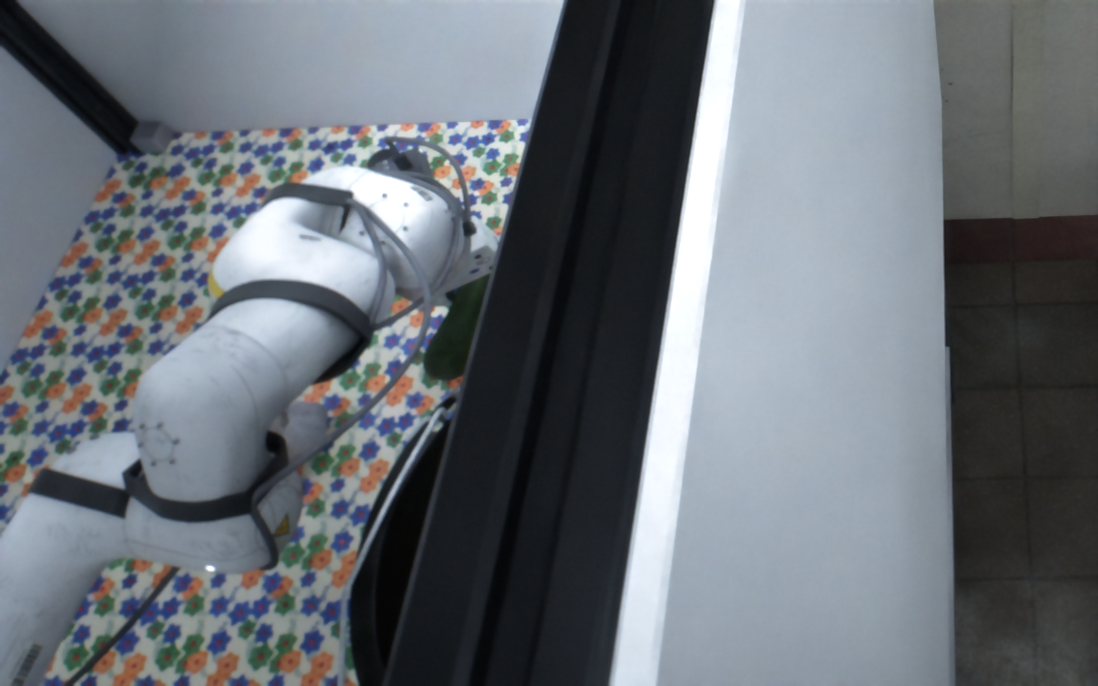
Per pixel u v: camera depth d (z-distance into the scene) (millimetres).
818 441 281
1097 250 1984
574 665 142
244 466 723
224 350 723
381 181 913
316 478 1049
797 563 244
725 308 187
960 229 1926
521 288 176
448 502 156
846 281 350
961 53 1559
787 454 238
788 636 230
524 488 162
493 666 148
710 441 173
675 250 180
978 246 1971
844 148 358
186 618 977
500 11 1156
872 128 453
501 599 153
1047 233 1938
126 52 1204
